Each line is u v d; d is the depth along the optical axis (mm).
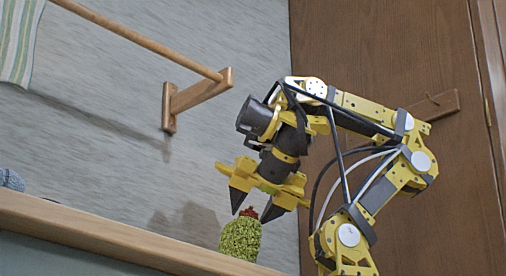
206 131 1804
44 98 1512
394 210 1754
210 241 1704
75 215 871
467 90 1724
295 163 1552
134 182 1605
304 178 1592
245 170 1546
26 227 850
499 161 1623
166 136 1709
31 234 869
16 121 1451
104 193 1542
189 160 1736
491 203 1604
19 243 859
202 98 1660
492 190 1611
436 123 1751
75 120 1548
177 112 1708
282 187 1569
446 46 1797
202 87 1665
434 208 1688
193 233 1676
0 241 843
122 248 914
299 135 1503
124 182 1586
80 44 1618
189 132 1764
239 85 1941
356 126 1613
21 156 1435
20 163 1429
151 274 974
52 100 1524
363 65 1946
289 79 1549
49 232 865
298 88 1508
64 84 1556
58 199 1462
